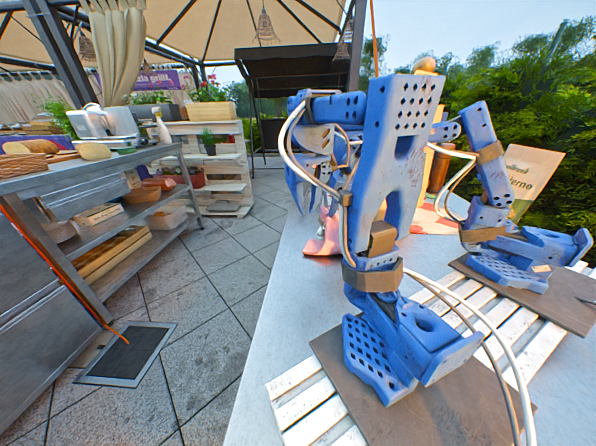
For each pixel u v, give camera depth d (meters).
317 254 0.433
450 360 0.145
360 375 0.195
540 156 0.414
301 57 3.181
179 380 0.941
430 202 0.672
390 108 0.133
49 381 0.878
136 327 1.186
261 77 3.504
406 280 0.372
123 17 1.952
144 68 3.299
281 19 3.500
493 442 0.159
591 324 0.241
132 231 1.646
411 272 0.219
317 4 2.616
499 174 0.261
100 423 0.820
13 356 0.770
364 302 0.241
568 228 1.066
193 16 3.207
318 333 0.288
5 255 0.744
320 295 0.347
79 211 1.021
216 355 1.033
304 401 0.189
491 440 0.160
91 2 1.905
